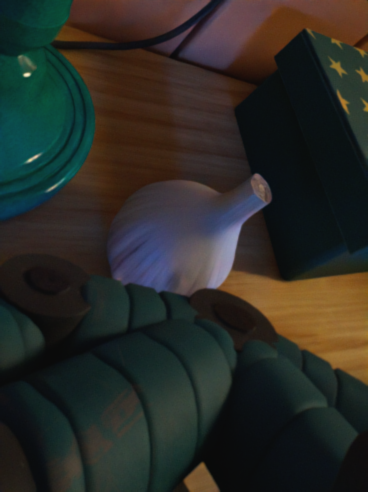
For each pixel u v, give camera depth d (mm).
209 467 66
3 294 64
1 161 170
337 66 253
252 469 61
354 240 202
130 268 162
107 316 69
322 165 226
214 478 66
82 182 202
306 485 57
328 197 218
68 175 186
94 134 222
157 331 69
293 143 251
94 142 219
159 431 54
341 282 262
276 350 78
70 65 224
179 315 76
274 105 270
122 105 245
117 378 56
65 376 54
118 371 58
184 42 305
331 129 227
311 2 292
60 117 199
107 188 207
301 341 220
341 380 78
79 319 67
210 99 295
